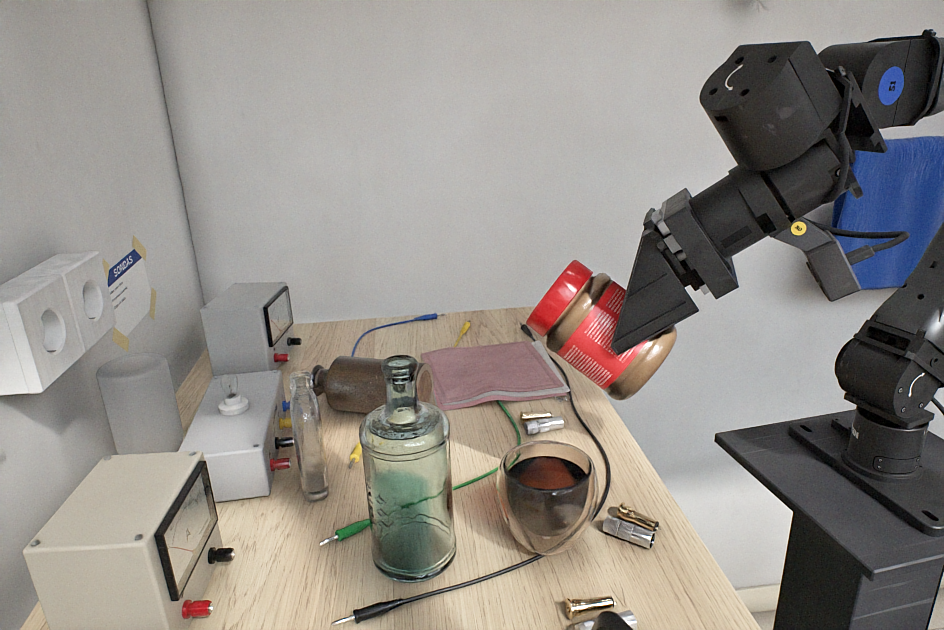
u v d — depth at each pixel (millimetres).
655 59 1105
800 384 1370
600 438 755
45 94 679
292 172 1101
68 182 714
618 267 1230
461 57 1068
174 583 475
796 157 441
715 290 479
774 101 414
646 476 682
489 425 792
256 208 1115
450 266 1191
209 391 771
